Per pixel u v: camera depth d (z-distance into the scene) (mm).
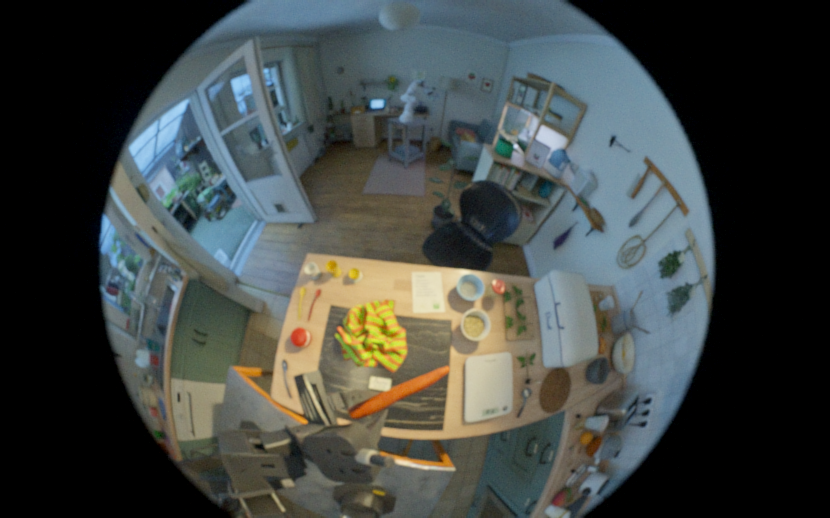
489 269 1683
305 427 106
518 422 354
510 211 987
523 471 331
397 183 2315
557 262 1245
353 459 60
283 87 1303
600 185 671
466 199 1149
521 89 1296
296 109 1745
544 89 813
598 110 397
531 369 451
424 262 1697
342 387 426
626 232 493
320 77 1815
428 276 625
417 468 279
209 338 708
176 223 573
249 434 68
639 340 292
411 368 469
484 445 840
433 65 1729
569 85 532
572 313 403
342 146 3051
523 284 609
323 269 624
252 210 1760
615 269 595
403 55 1582
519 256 1783
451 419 385
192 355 487
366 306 544
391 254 1729
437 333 526
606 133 437
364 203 2092
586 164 764
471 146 2001
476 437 893
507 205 991
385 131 3094
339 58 1538
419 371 465
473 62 1525
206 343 663
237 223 1952
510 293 577
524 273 1673
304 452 77
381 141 3141
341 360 469
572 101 535
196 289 640
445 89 1963
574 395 361
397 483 241
